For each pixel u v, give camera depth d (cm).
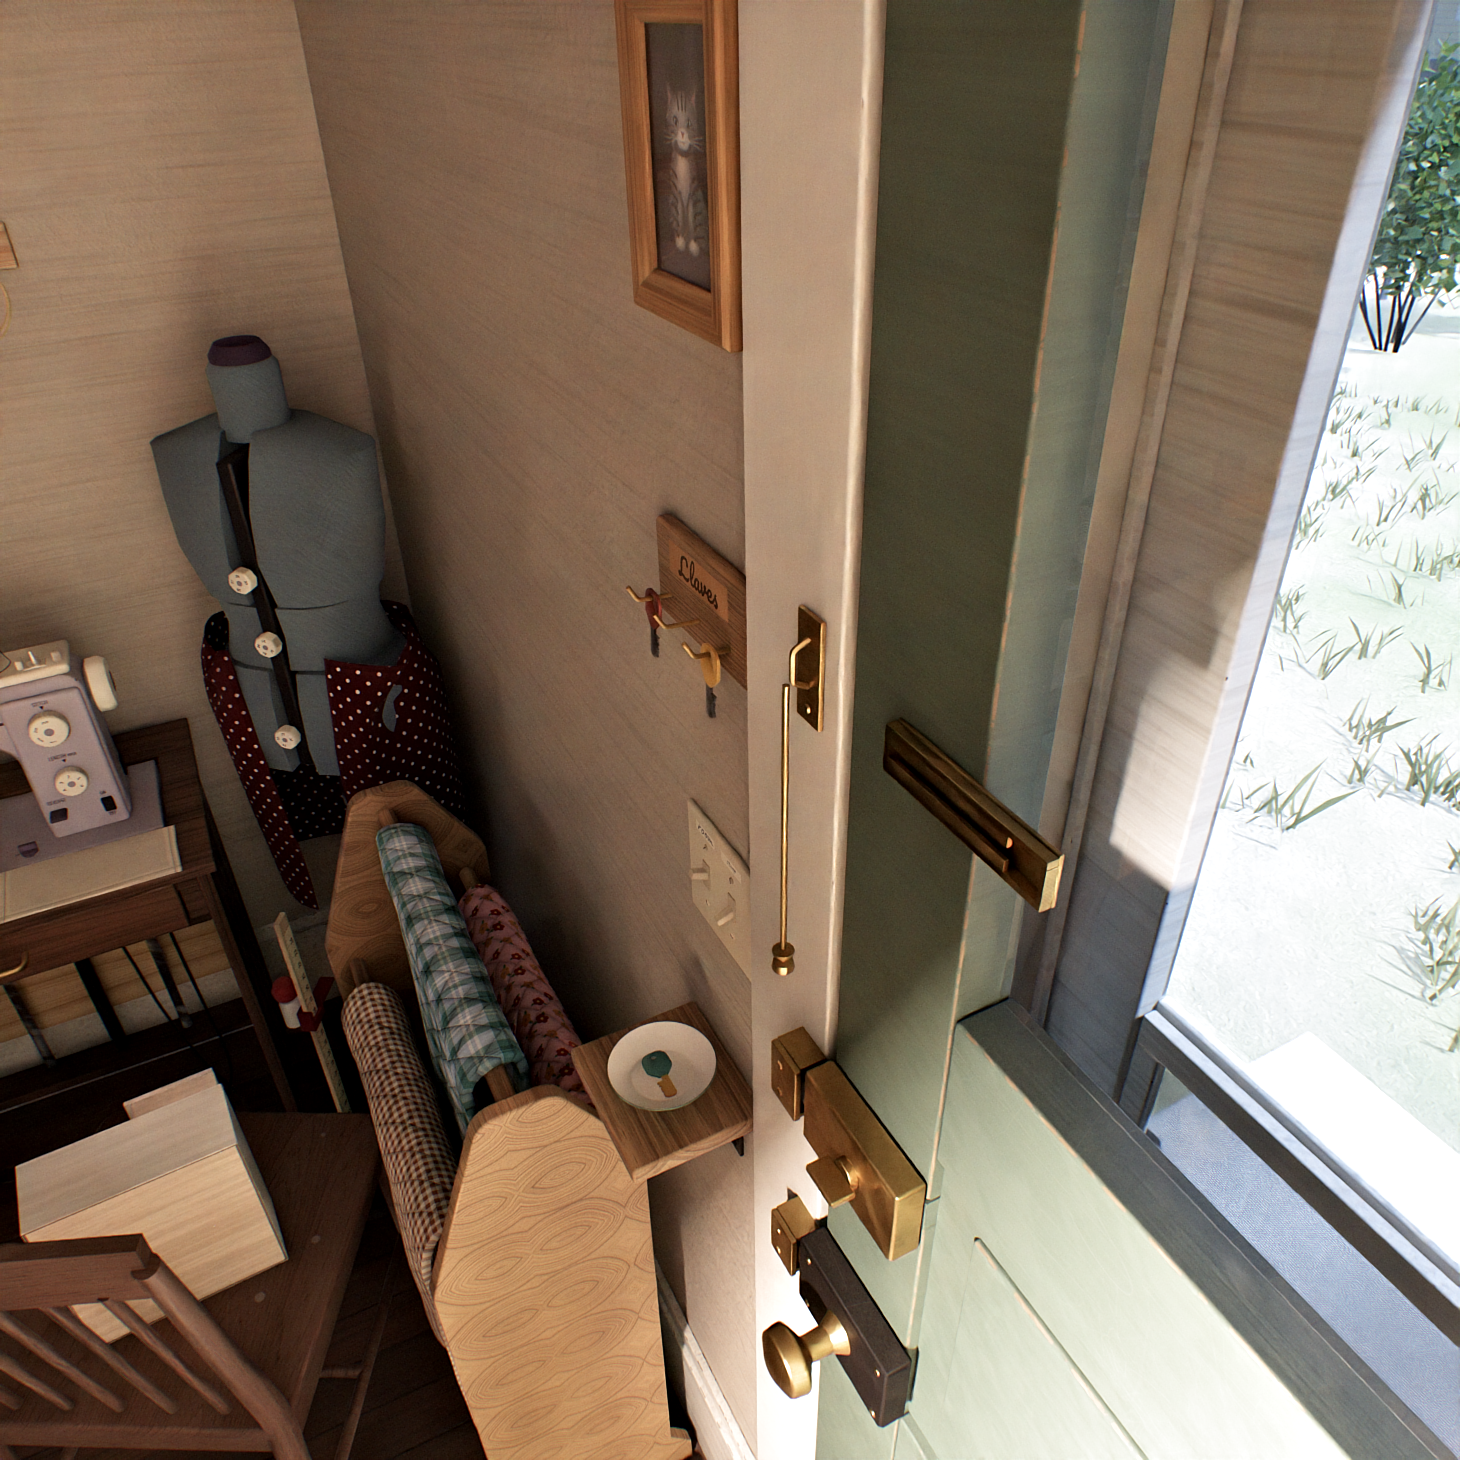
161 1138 129.2
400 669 164.0
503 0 82.1
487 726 169.3
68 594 177.6
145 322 164.1
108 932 158.9
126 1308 104.3
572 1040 136.1
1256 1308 45.8
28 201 150.4
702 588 74.9
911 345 46.3
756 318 57.2
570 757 127.3
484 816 196.0
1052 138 36.4
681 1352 156.8
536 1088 109.7
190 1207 129.7
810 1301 87.3
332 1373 154.4
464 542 147.6
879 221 45.9
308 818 204.6
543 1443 141.7
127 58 147.7
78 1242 98.9
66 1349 132.7
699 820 91.2
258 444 148.2
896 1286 76.6
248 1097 218.8
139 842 164.6
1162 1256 48.1
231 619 163.7
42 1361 131.5
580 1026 168.2
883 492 51.3
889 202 45.0
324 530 151.4
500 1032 117.3
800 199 50.5
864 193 46.5
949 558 48.1
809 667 61.8
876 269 47.0
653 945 117.1
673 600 80.5
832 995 73.5
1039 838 47.3
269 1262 140.7
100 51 146.0
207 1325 108.2
